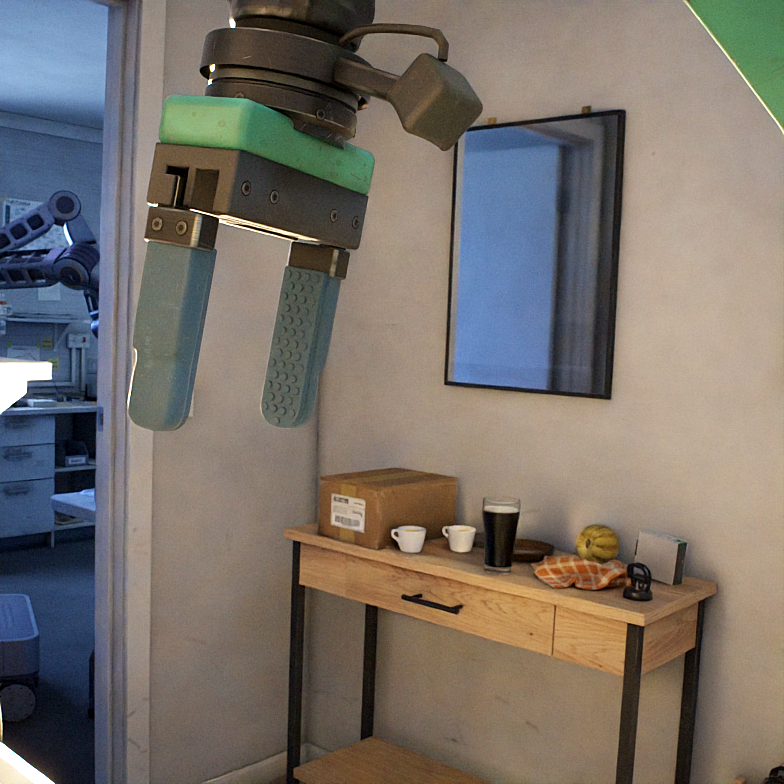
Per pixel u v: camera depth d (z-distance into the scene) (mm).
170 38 2333
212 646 2579
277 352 368
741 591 2009
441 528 2371
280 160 310
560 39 2254
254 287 2595
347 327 2723
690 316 2069
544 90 2287
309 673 2863
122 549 2345
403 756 2533
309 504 2811
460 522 2485
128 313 2308
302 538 2366
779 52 245
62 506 2945
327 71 308
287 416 366
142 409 306
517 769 2389
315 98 311
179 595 2485
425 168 2527
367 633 2630
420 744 2592
